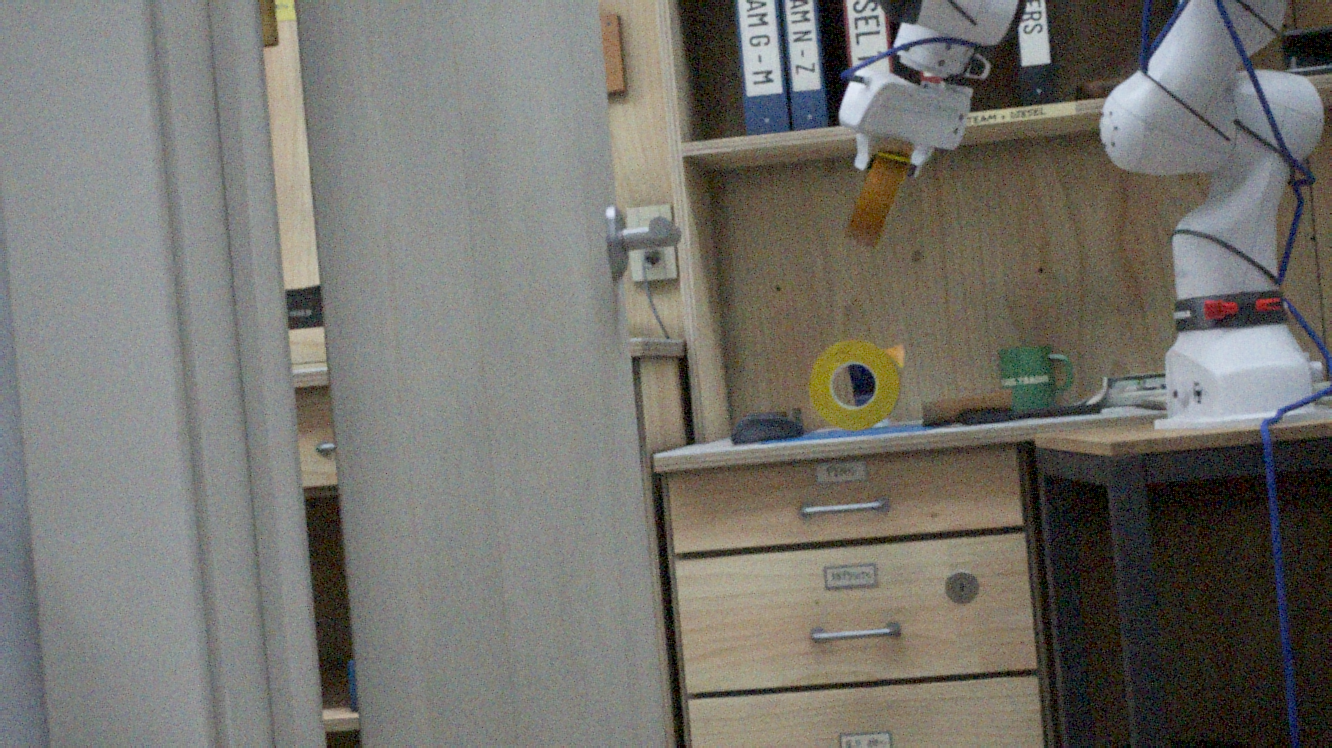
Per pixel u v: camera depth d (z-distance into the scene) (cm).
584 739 159.9
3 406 100.7
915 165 302.6
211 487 99.2
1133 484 242.7
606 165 202.6
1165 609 360.0
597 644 170.4
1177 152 259.3
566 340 168.7
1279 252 357.1
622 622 185.5
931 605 302.2
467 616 123.1
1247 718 358.2
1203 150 260.0
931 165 365.0
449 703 116.5
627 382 203.5
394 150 115.4
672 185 341.9
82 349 98.3
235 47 104.1
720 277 370.1
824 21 352.5
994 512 300.9
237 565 101.5
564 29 183.2
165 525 97.8
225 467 101.1
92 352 98.2
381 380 112.5
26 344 98.7
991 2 281.6
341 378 112.7
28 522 100.6
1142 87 259.1
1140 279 360.3
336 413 112.8
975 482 301.3
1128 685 244.2
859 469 303.4
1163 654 360.1
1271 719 357.7
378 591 112.6
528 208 156.6
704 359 345.7
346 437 112.7
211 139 103.2
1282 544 357.3
